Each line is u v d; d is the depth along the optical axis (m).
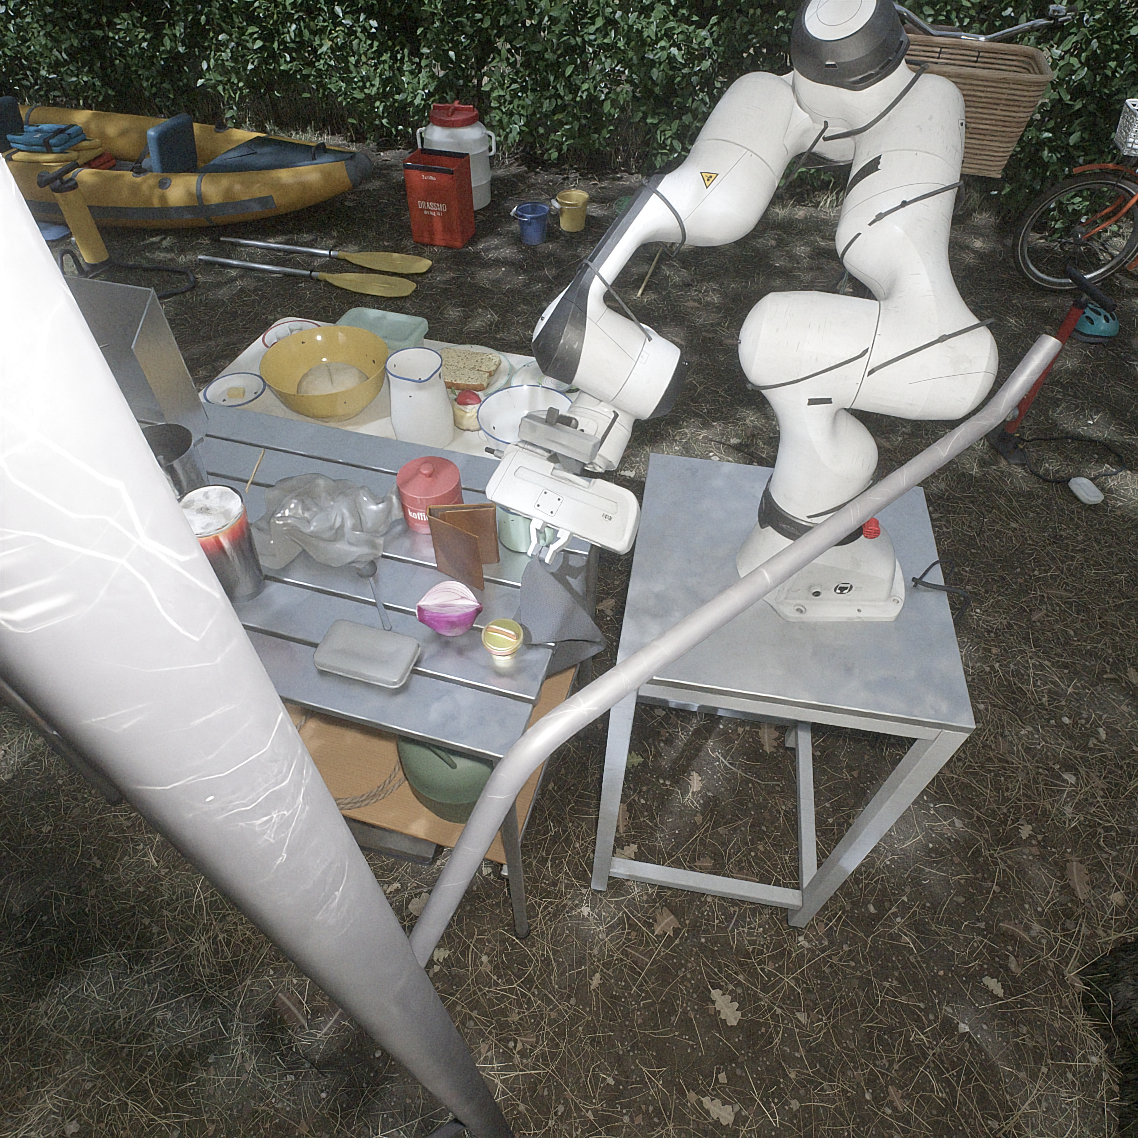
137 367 1.206
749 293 3.190
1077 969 1.396
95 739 0.074
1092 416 2.618
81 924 1.421
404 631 0.953
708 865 1.519
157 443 0.991
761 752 1.702
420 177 3.236
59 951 1.392
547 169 4.143
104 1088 1.246
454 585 0.935
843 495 0.830
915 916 1.459
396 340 1.506
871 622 0.941
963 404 0.712
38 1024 1.309
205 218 3.389
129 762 0.077
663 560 1.010
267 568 1.024
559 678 1.460
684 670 0.888
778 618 0.944
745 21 3.290
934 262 0.705
